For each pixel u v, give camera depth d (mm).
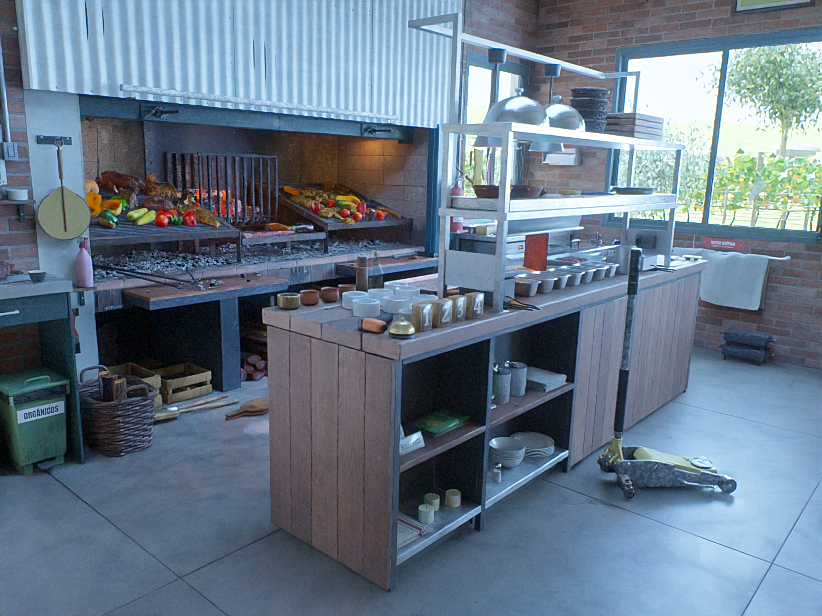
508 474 2897
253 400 3941
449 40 5149
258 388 4288
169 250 4806
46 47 3015
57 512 2718
